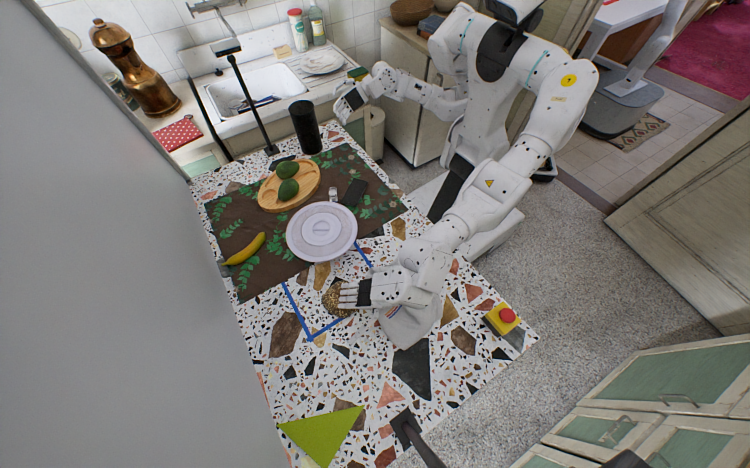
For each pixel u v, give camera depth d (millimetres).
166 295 505
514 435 1221
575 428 1053
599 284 1578
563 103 575
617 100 2004
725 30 3114
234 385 566
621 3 1821
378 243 911
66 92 558
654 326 1444
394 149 2222
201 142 1080
